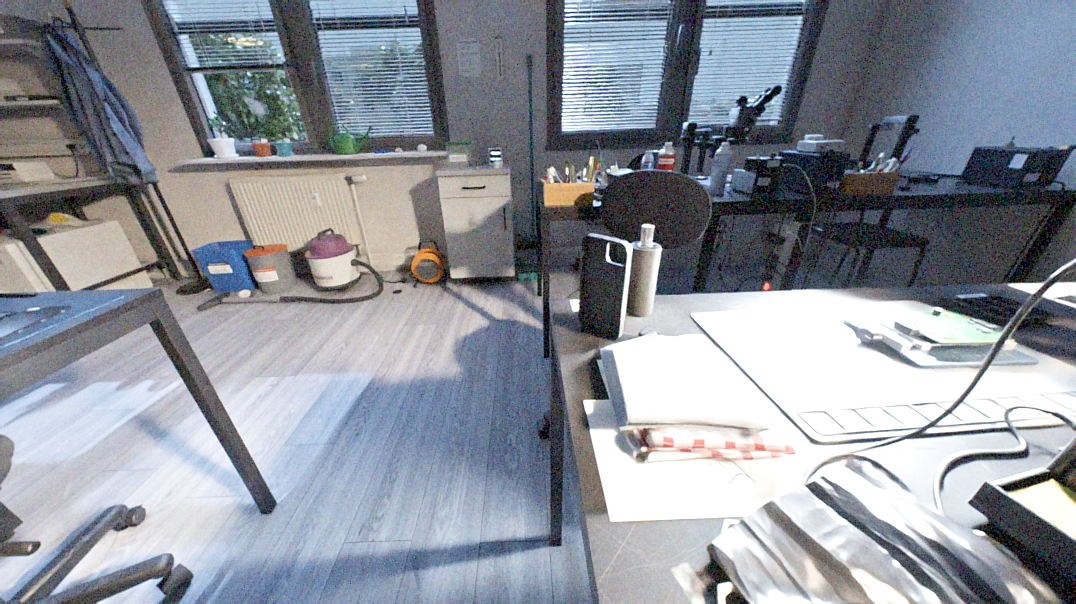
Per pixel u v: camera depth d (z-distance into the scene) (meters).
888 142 2.048
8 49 1.933
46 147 2.231
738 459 0.293
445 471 1.078
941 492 0.274
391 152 2.269
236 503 1.004
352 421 1.276
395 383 1.462
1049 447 0.307
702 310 0.549
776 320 0.510
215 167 2.346
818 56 2.137
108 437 1.241
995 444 0.312
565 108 2.207
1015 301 0.526
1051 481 0.255
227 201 2.450
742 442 0.296
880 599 0.207
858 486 0.274
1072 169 1.366
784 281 1.439
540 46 2.087
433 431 1.223
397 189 2.437
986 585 0.211
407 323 1.915
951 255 1.763
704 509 0.267
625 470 0.299
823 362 0.419
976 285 0.600
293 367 1.583
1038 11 1.441
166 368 1.604
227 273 2.297
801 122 2.298
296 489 1.038
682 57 2.126
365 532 0.921
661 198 1.056
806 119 2.291
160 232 2.538
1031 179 1.321
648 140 2.329
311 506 0.989
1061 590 0.216
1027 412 0.340
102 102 1.824
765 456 0.294
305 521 0.952
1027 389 0.368
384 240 2.597
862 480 0.281
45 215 2.469
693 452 0.299
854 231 1.844
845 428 0.328
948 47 1.747
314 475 1.079
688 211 1.019
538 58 2.114
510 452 1.134
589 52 2.047
